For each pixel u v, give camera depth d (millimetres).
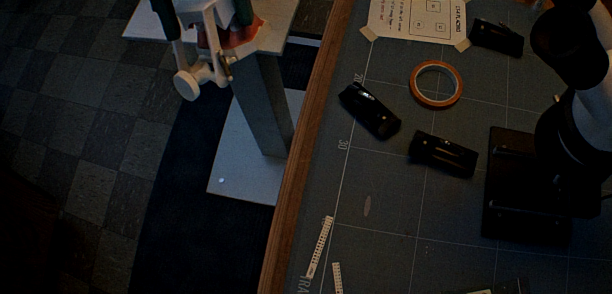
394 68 603
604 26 292
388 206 521
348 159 540
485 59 629
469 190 542
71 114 1409
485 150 567
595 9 282
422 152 528
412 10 650
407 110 578
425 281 488
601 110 274
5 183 837
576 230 535
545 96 616
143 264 1231
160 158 1401
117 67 1527
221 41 387
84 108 1430
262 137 1305
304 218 502
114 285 1179
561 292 498
